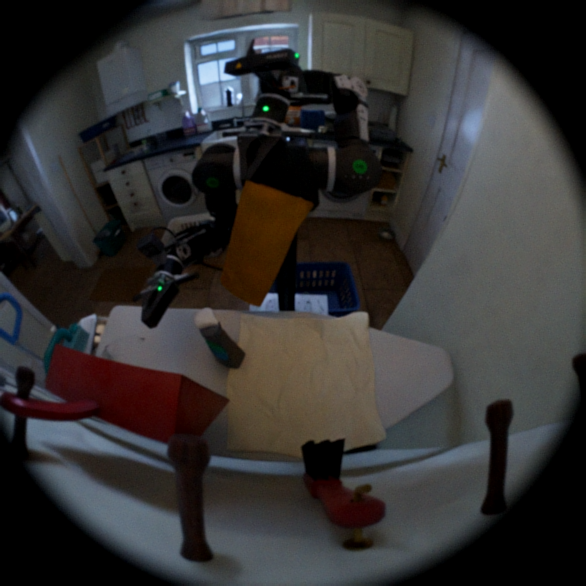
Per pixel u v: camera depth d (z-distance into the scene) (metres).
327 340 0.515
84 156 1.489
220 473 0.358
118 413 0.156
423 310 0.660
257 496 0.220
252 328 0.537
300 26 1.020
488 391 0.317
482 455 0.188
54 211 1.293
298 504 0.189
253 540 0.071
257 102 0.284
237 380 0.457
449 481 0.150
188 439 0.075
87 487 0.068
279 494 0.237
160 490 0.162
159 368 0.466
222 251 1.980
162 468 0.279
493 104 0.210
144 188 1.859
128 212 2.066
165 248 0.460
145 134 1.832
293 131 0.290
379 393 0.430
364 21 0.778
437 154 1.181
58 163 1.145
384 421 0.390
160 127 1.805
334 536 0.075
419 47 0.820
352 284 1.417
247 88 1.682
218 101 1.942
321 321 0.546
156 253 0.396
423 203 1.527
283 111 0.291
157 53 1.074
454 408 0.425
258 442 0.374
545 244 0.190
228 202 0.523
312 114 1.541
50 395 0.543
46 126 0.812
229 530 0.103
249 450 0.361
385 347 0.498
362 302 1.635
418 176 1.531
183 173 1.785
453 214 0.477
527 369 0.219
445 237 0.528
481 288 0.387
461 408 0.397
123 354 0.480
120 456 0.250
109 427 0.592
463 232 0.444
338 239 2.077
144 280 1.796
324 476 0.182
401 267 1.855
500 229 0.310
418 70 0.995
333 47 1.040
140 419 0.157
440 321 0.558
